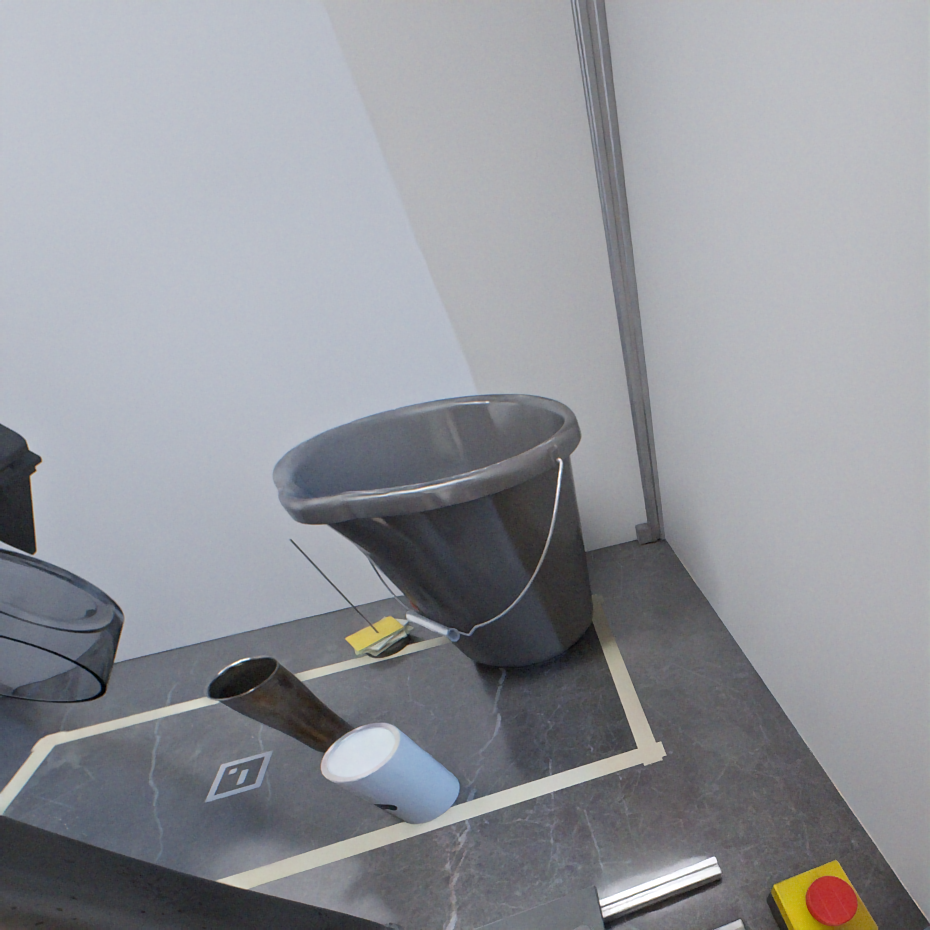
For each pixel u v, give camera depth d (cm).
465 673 55.8
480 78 36.2
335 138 36.1
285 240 39.2
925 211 16.5
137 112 32.6
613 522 71.5
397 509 31.9
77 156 33.1
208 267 39.0
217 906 11.9
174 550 54.4
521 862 38.7
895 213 17.6
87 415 43.3
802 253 23.1
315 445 40.7
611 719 49.0
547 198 42.5
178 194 35.7
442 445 49.4
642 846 38.9
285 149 35.8
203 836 42.7
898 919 33.6
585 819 41.1
